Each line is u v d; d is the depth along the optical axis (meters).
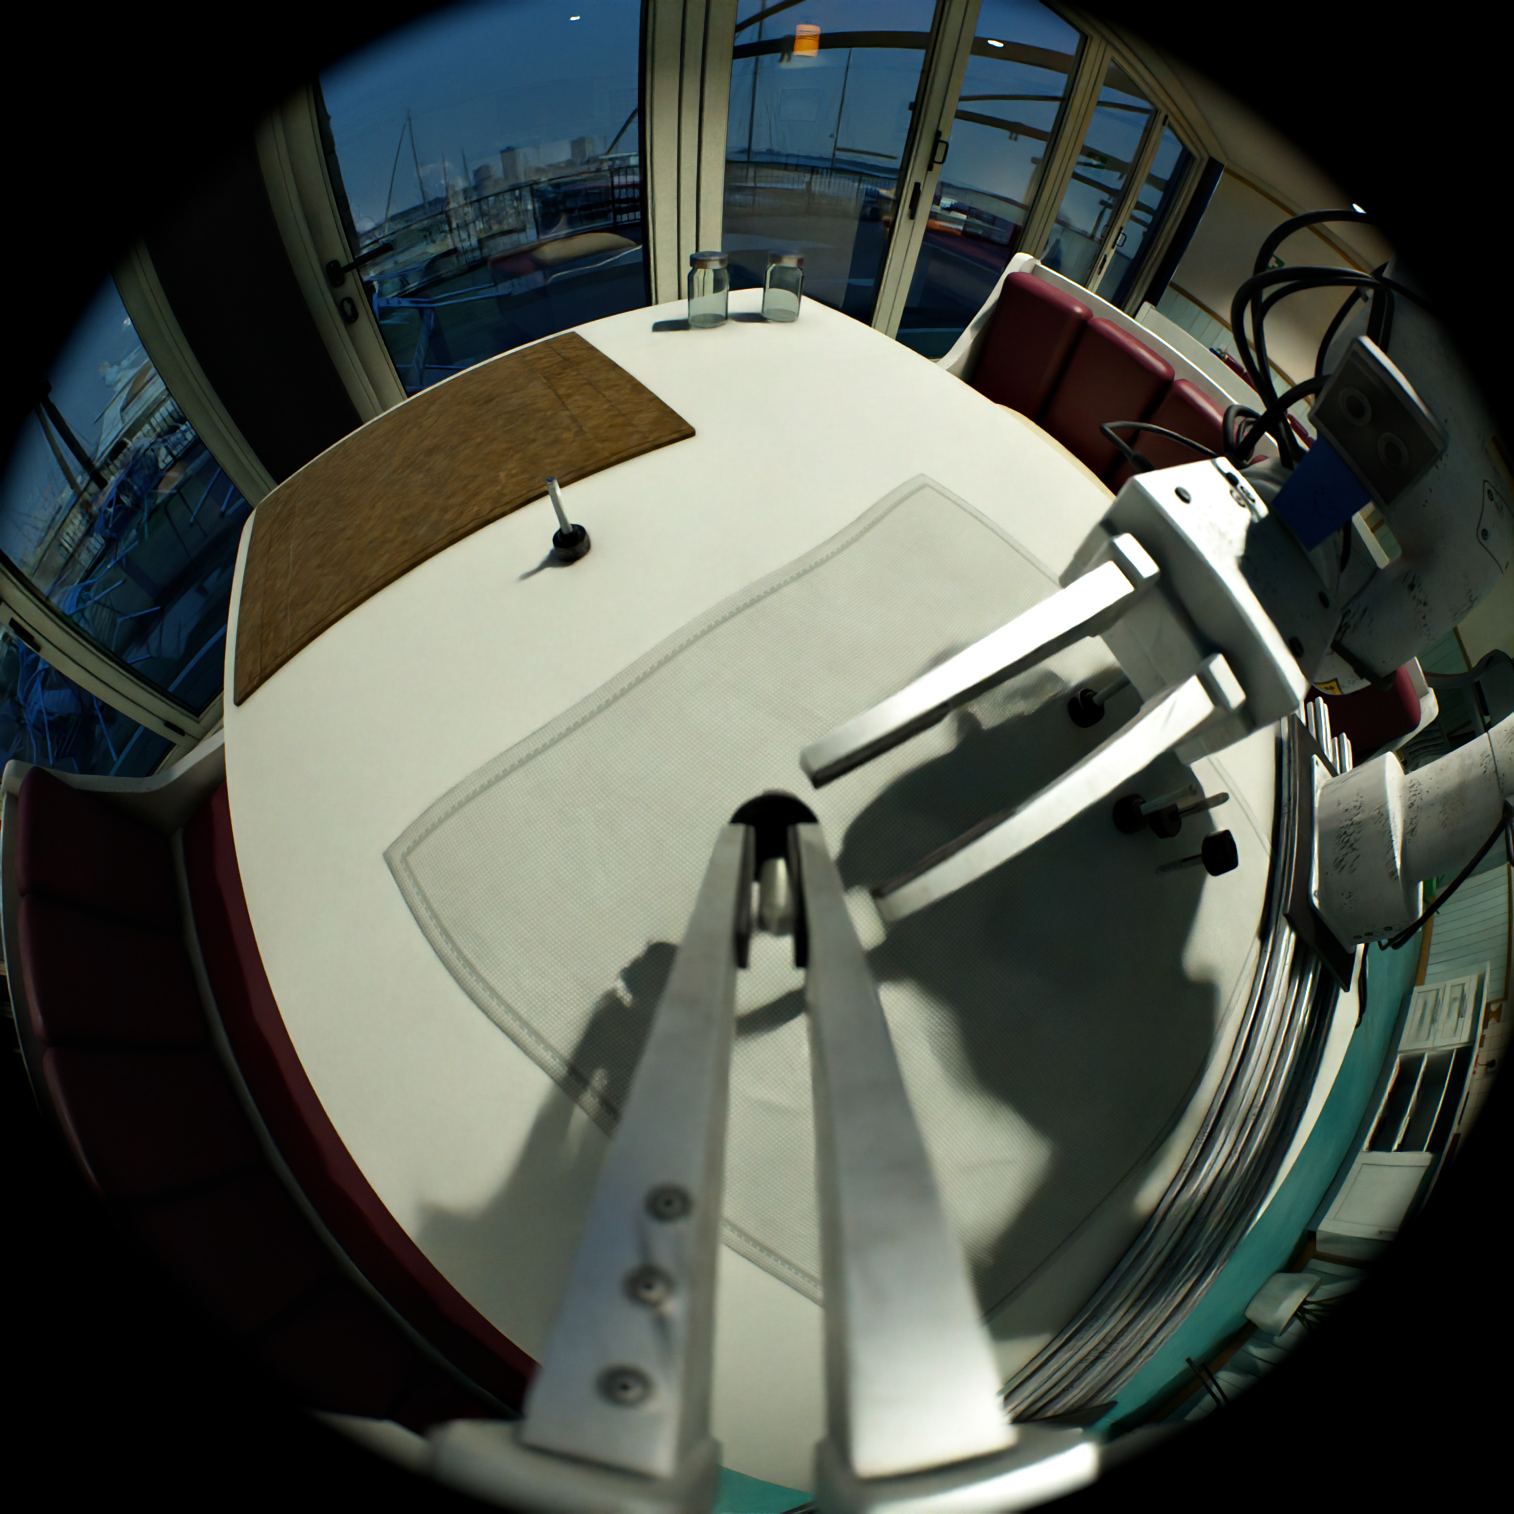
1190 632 0.093
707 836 0.194
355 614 0.222
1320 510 0.068
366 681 0.208
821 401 0.317
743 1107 0.156
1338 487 0.058
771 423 0.299
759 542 0.253
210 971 0.323
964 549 0.265
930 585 0.251
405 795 0.189
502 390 0.306
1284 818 0.214
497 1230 0.119
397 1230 0.254
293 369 0.414
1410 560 0.053
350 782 0.188
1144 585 0.092
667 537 0.250
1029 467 0.314
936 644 0.237
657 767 0.203
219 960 0.334
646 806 0.197
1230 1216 0.103
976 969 0.181
